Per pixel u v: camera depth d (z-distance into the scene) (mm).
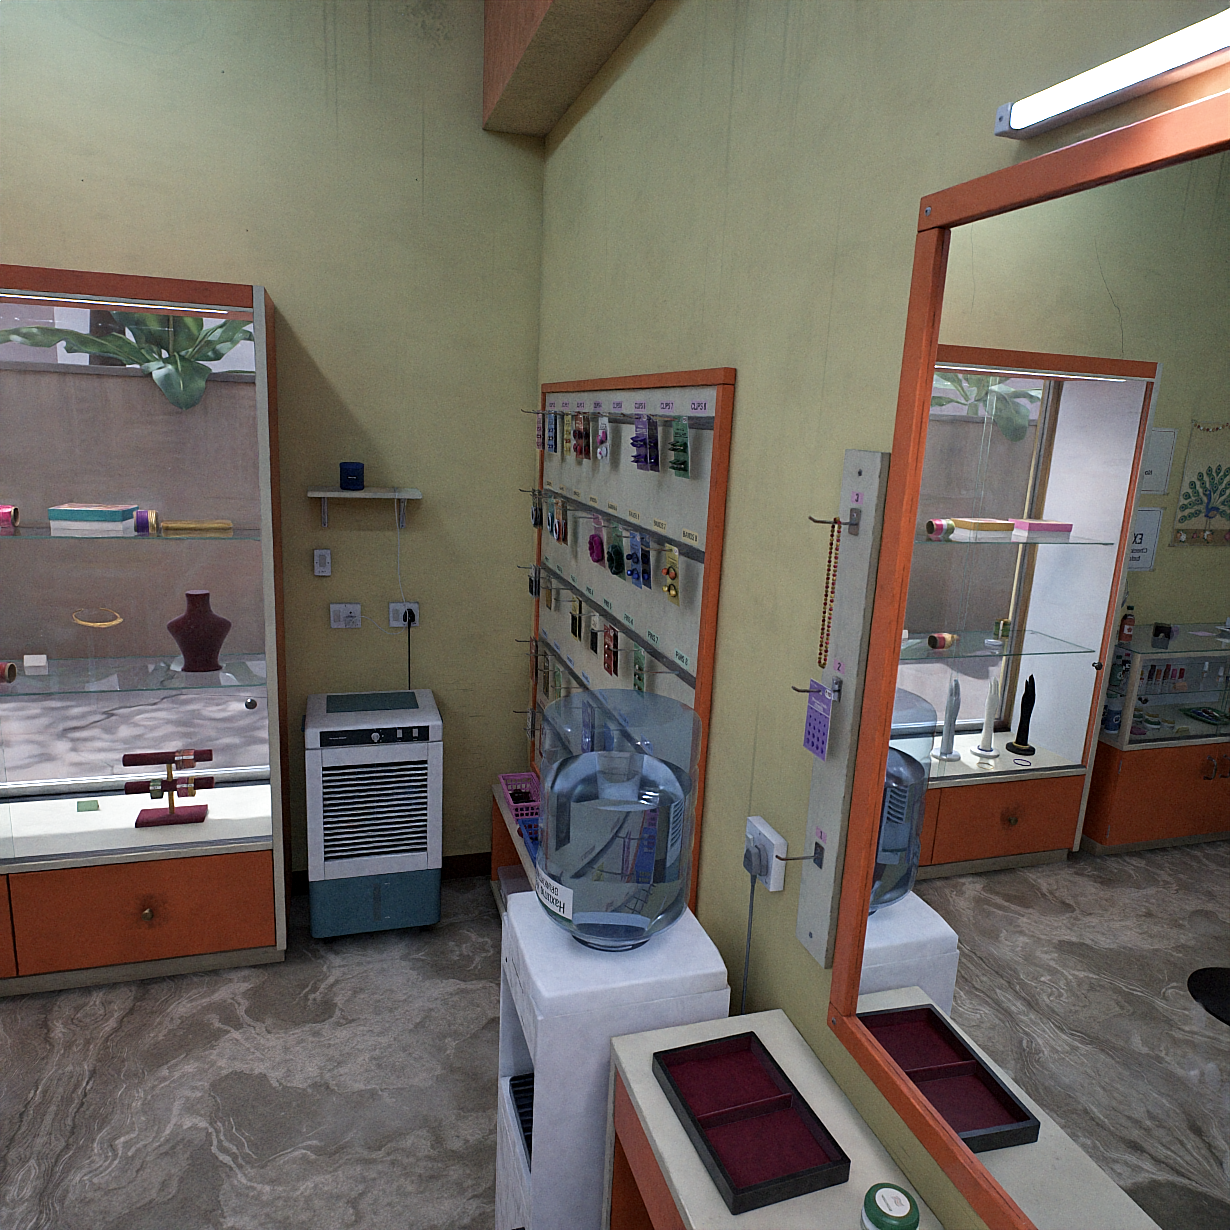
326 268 2871
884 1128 1204
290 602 3065
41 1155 2129
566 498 2718
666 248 1923
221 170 2725
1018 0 935
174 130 2667
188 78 2649
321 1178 2104
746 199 1551
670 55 1880
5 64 2514
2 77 2519
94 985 2747
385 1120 2284
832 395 1296
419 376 3028
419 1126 2271
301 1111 2300
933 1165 1105
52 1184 2053
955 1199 1066
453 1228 1993
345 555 3085
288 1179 2097
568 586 2714
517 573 3281
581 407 2544
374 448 3036
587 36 2163
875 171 1184
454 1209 2040
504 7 2522
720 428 1616
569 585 2702
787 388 1424
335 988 2789
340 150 2809
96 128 2609
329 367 2938
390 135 2841
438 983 2838
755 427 1534
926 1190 1119
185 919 2746
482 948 3034
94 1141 2176
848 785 1258
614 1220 1440
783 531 1445
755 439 1535
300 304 2871
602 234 2371
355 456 3023
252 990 2760
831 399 1299
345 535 3070
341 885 2924
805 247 1362
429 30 2809
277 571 2759
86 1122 2232
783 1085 1275
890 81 1149
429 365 3030
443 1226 1996
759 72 1496
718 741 1707
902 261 1132
